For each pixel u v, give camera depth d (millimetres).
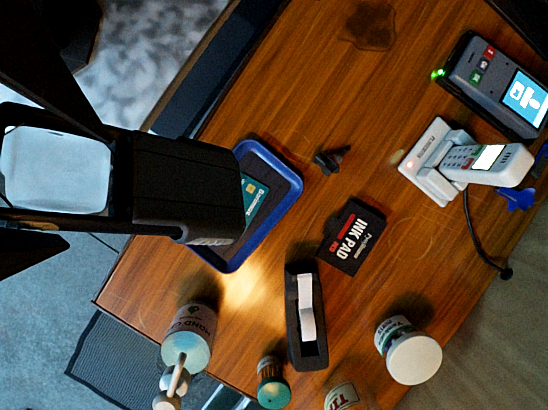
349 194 487
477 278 507
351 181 485
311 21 460
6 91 475
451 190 442
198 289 494
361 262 480
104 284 490
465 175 387
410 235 496
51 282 1399
